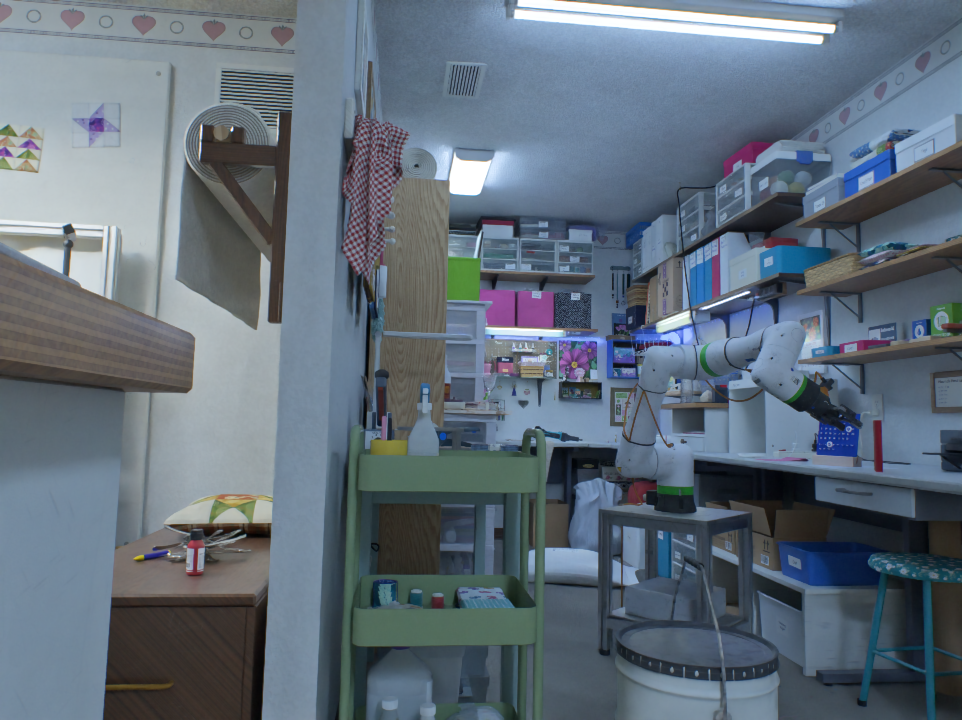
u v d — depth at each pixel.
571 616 3.220
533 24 2.740
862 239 3.151
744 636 1.581
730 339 2.436
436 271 2.805
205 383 2.574
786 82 3.153
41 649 0.295
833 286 3.017
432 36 2.842
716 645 1.515
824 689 2.381
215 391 2.575
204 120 1.590
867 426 3.076
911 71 2.875
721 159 4.073
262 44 2.708
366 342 2.829
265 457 2.573
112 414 0.360
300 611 1.396
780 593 2.931
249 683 1.430
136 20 2.664
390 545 2.691
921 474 2.101
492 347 5.412
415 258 2.801
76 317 0.273
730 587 3.382
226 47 2.692
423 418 2.748
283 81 2.702
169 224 2.611
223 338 2.595
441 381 2.768
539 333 5.221
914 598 2.473
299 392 1.434
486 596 1.700
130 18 2.662
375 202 1.574
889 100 3.002
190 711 1.413
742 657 1.440
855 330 3.179
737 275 3.709
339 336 1.625
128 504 2.482
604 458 5.453
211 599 1.427
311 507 1.416
